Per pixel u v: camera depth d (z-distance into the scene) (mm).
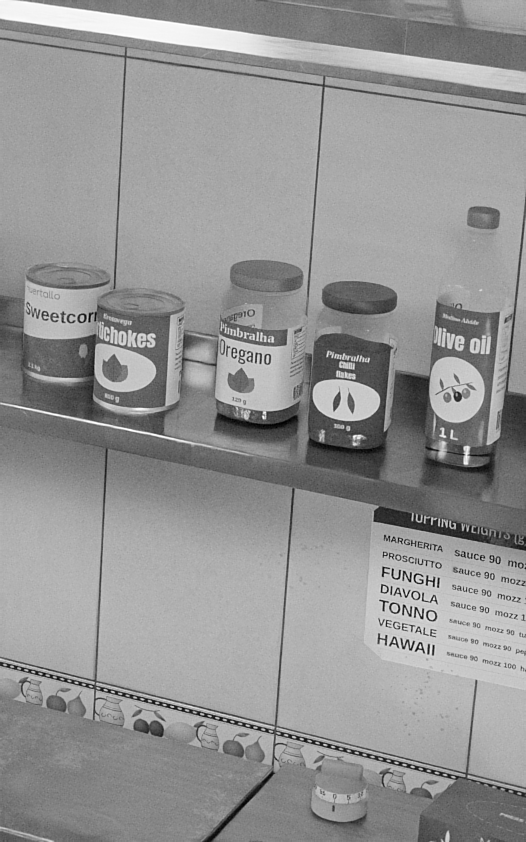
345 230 2790
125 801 2823
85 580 3065
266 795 2872
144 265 2906
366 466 2586
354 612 2924
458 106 2697
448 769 2935
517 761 2892
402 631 2903
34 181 2934
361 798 2822
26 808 2790
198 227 2864
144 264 2906
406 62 2787
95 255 2929
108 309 2681
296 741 3007
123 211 2897
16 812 2779
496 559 2827
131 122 2860
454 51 5764
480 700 2889
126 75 2846
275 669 2991
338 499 2890
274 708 3007
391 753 2957
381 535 2878
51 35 2866
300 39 5910
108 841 2729
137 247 2903
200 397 2771
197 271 2880
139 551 3021
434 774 2942
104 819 2778
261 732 3023
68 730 2989
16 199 2951
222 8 5969
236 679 3017
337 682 2960
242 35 2886
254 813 2827
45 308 2767
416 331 2790
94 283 2768
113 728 3002
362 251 2789
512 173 2691
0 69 2910
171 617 3029
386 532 2875
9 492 3073
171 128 2842
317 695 2976
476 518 2515
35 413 2693
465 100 2689
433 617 2881
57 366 2784
